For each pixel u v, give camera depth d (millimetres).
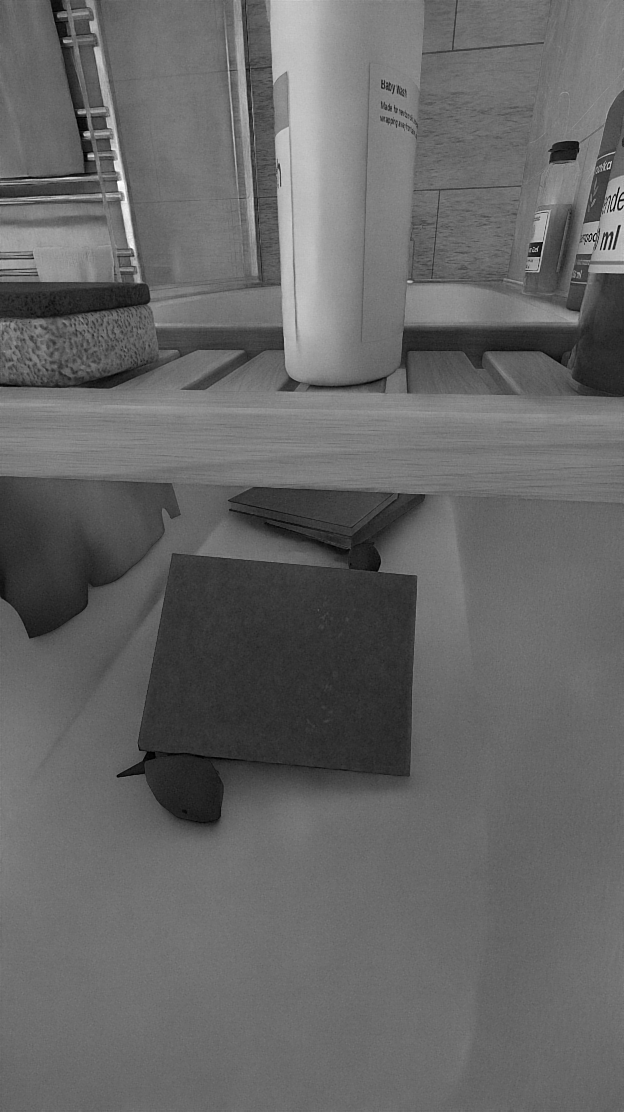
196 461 128
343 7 135
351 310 173
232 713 531
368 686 538
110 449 130
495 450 115
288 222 168
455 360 234
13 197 1340
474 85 1129
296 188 160
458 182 1221
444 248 1294
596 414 109
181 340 279
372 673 542
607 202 149
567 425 110
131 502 713
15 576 503
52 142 1247
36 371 180
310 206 159
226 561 579
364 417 116
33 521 523
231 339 274
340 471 124
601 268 151
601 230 152
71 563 575
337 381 185
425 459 119
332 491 1039
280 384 196
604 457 112
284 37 145
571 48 849
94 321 188
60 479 570
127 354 207
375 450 120
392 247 174
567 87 854
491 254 1282
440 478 121
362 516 921
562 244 737
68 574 575
